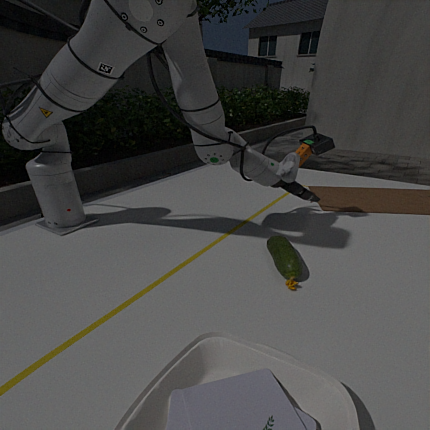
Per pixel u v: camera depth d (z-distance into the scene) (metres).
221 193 1.002
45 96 0.483
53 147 0.671
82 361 0.388
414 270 0.579
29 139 0.587
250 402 0.316
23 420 0.333
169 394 0.329
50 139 0.630
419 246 0.667
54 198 0.690
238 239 0.697
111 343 0.416
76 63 0.419
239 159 0.641
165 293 0.517
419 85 4.374
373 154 4.991
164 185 1.084
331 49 4.704
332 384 0.328
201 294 0.514
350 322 0.452
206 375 0.367
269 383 0.338
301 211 0.855
